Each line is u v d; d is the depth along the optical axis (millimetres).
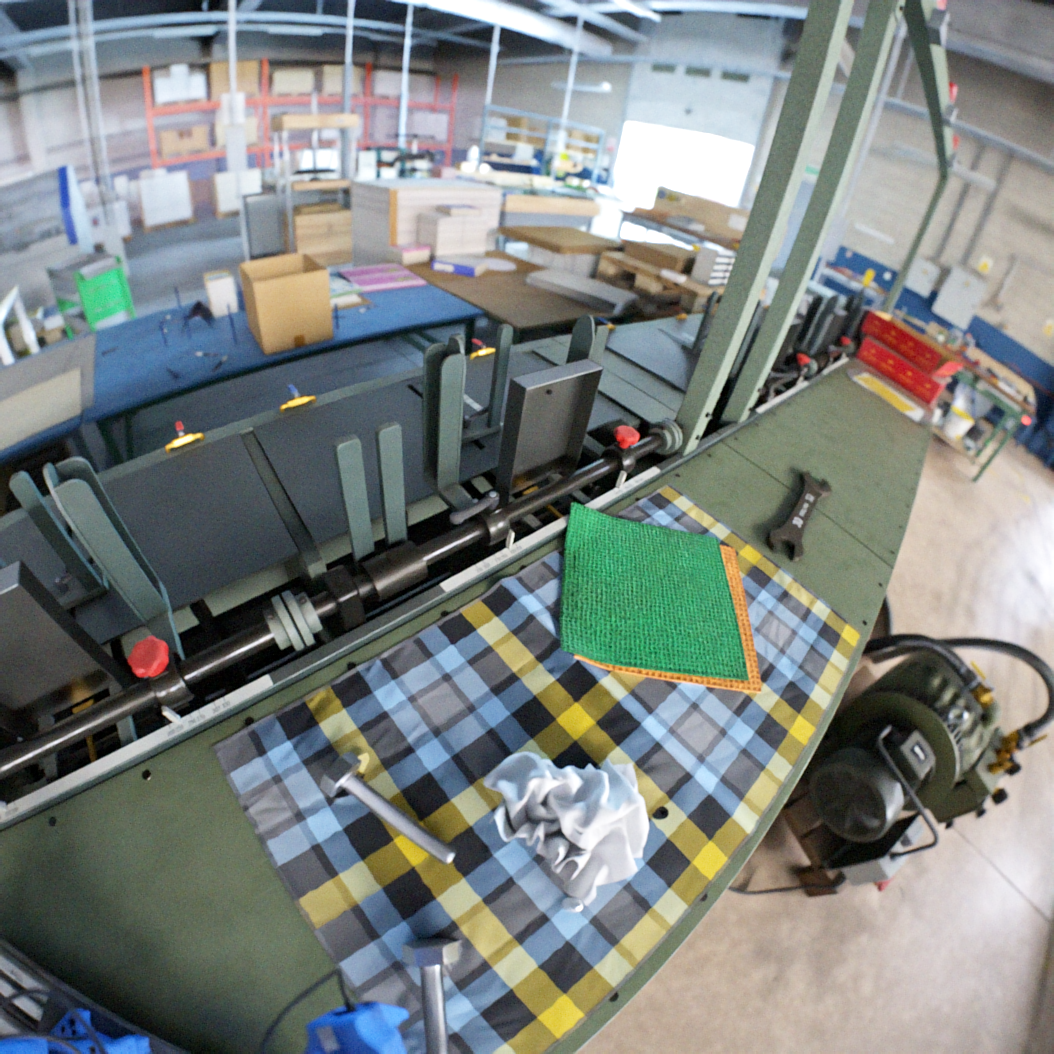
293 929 261
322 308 1678
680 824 366
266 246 4389
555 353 1079
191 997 196
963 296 4467
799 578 627
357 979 242
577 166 5829
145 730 374
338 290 2096
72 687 331
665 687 476
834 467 897
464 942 277
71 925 199
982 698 802
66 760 311
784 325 763
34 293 2793
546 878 324
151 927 226
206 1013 190
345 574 451
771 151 456
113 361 1536
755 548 662
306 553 557
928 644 962
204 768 341
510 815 342
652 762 411
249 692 395
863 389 1365
